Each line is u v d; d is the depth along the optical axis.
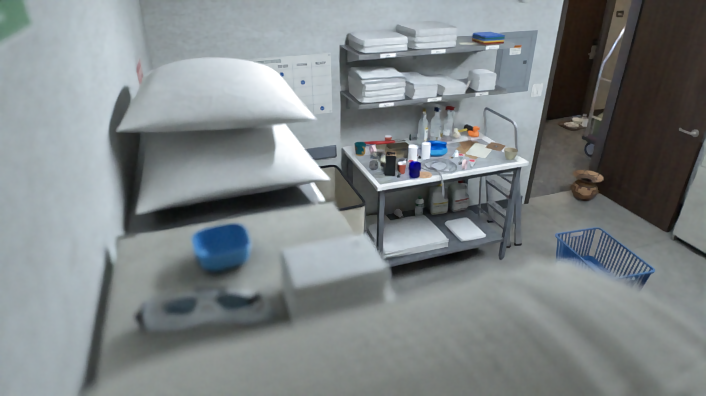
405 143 3.541
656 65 4.049
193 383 0.285
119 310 0.737
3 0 0.567
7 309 0.450
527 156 4.458
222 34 3.067
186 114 1.163
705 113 3.713
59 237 0.643
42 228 0.584
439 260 3.906
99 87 1.114
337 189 3.798
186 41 3.015
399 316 0.349
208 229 0.869
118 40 1.584
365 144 3.528
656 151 4.192
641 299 0.369
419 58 3.615
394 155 3.171
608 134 4.729
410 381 0.280
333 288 0.683
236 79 1.280
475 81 3.494
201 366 0.306
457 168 3.351
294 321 0.698
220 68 1.329
